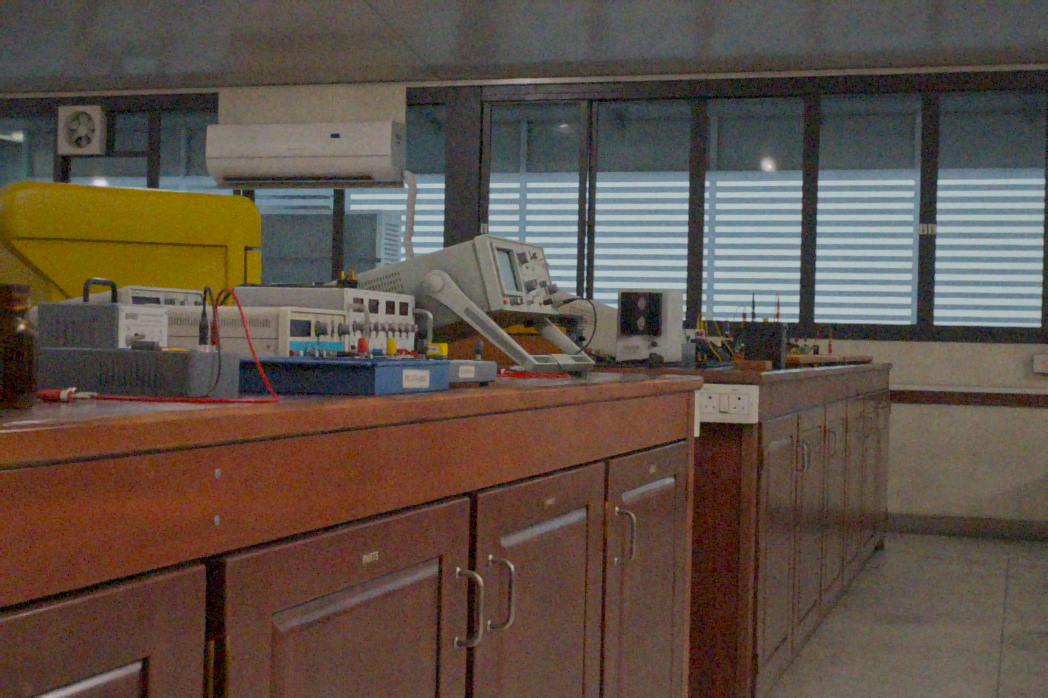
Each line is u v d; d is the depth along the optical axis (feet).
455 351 13.204
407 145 33.649
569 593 7.389
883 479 23.599
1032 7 24.005
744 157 31.448
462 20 26.408
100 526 3.631
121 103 31.476
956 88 26.576
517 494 6.601
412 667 5.494
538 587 6.910
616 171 32.249
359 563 5.040
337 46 28.082
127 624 3.736
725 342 20.638
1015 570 22.542
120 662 3.711
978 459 26.490
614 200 32.258
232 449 4.228
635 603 8.667
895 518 26.873
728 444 12.442
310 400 4.765
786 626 14.113
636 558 8.662
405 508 5.591
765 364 13.650
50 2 27.164
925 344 26.752
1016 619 18.393
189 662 4.019
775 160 31.260
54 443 3.406
